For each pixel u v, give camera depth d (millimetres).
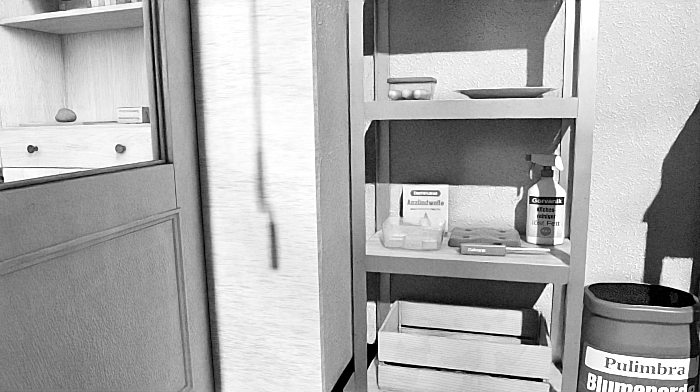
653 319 1228
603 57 1364
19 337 824
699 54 1298
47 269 883
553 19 1383
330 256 1365
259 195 1285
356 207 1309
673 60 1318
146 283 1137
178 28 1218
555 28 1386
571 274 1189
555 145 1435
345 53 1441
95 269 987
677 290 1351
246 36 1226
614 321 1267
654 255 1408
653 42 1324
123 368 1069
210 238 1345
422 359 1348
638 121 1366
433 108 1218
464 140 1503
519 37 1415
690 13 1289
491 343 1289
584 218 1161
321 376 1322
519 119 1451
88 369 973
